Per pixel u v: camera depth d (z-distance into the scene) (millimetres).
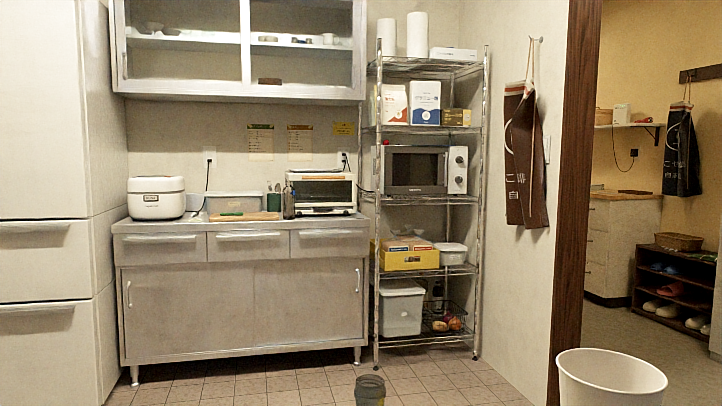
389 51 2424
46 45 1735
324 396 2148
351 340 2407
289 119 2625
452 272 2933
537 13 2013
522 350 2173
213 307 2240
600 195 3382
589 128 1861
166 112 2480
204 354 2249
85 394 1905
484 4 2470
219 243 2186
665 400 2135
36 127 1758
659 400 391
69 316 1858
